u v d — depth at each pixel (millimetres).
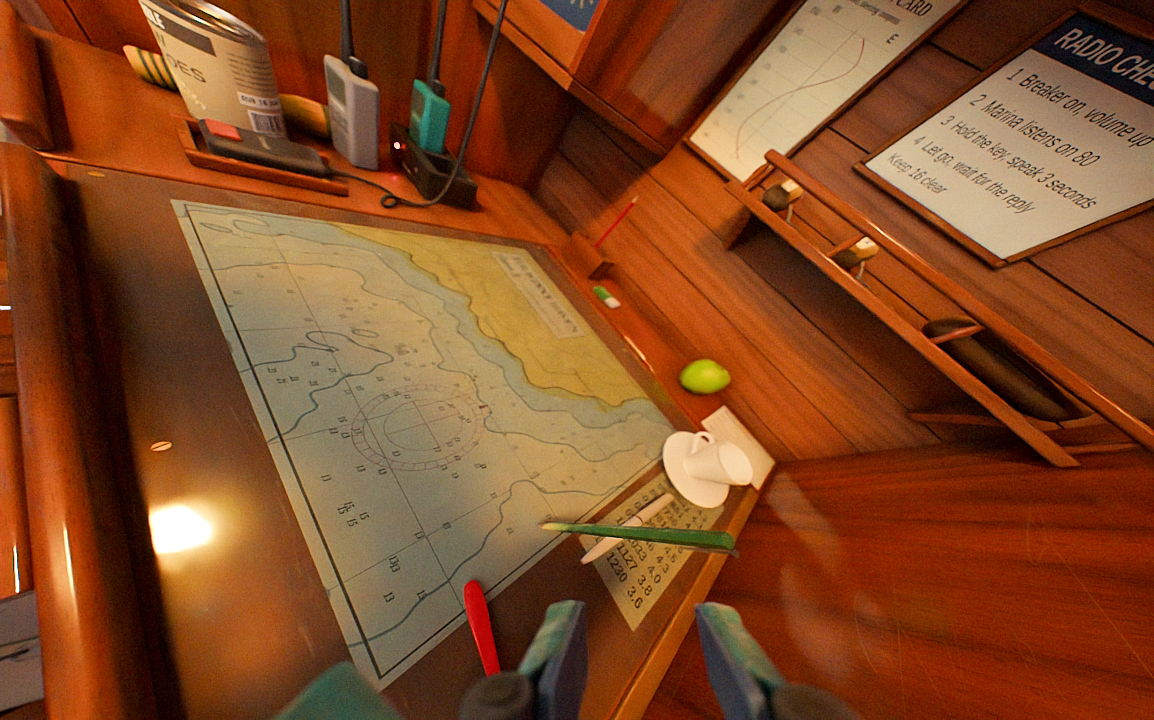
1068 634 149
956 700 143
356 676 61
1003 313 299
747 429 524
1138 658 132
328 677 59
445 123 421
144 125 275
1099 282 260
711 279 488
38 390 134
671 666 222
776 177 390
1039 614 161
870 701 156
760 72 366
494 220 514
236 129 292
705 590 278
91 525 122
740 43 353
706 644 85
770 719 56
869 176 328
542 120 557
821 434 446
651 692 206
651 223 531
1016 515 224
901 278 341
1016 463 275
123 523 137
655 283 562
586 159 584
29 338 142
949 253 311
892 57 295
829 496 347
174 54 263
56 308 155
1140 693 123
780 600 238
